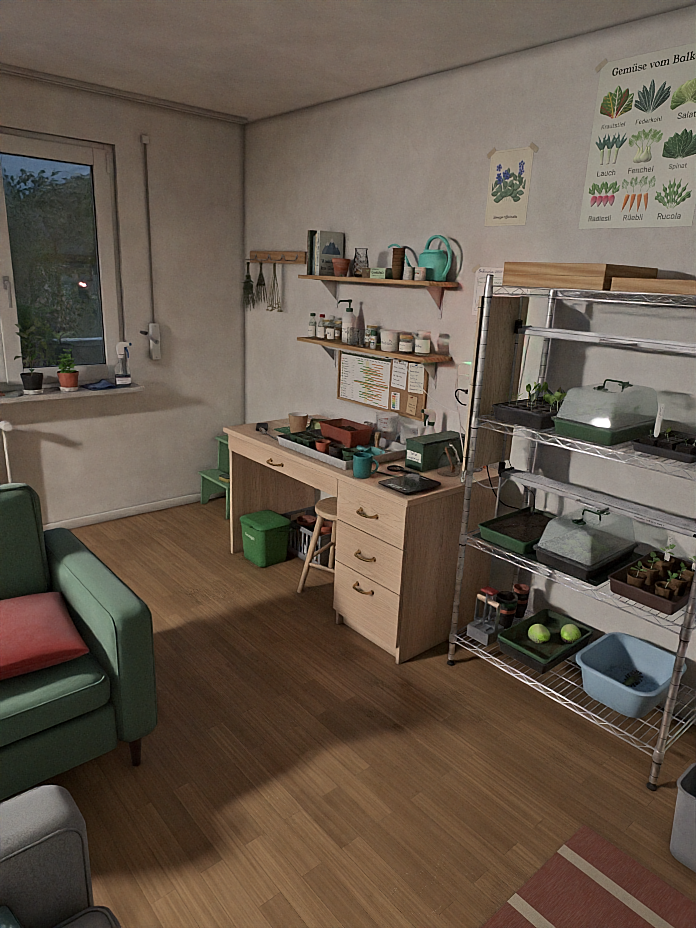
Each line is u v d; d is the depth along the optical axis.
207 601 3.103
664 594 1.995
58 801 1.190
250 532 3.473
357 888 1.686
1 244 3.289
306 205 3.634
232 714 2.323
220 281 4.132
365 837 1.840
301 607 3.087
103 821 1.853
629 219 2.280
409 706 2.411
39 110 3.238
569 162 2.416
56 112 3.289
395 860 1.772
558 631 2.656
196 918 1.589
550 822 1.921
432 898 1.669
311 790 1.999
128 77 3.088
